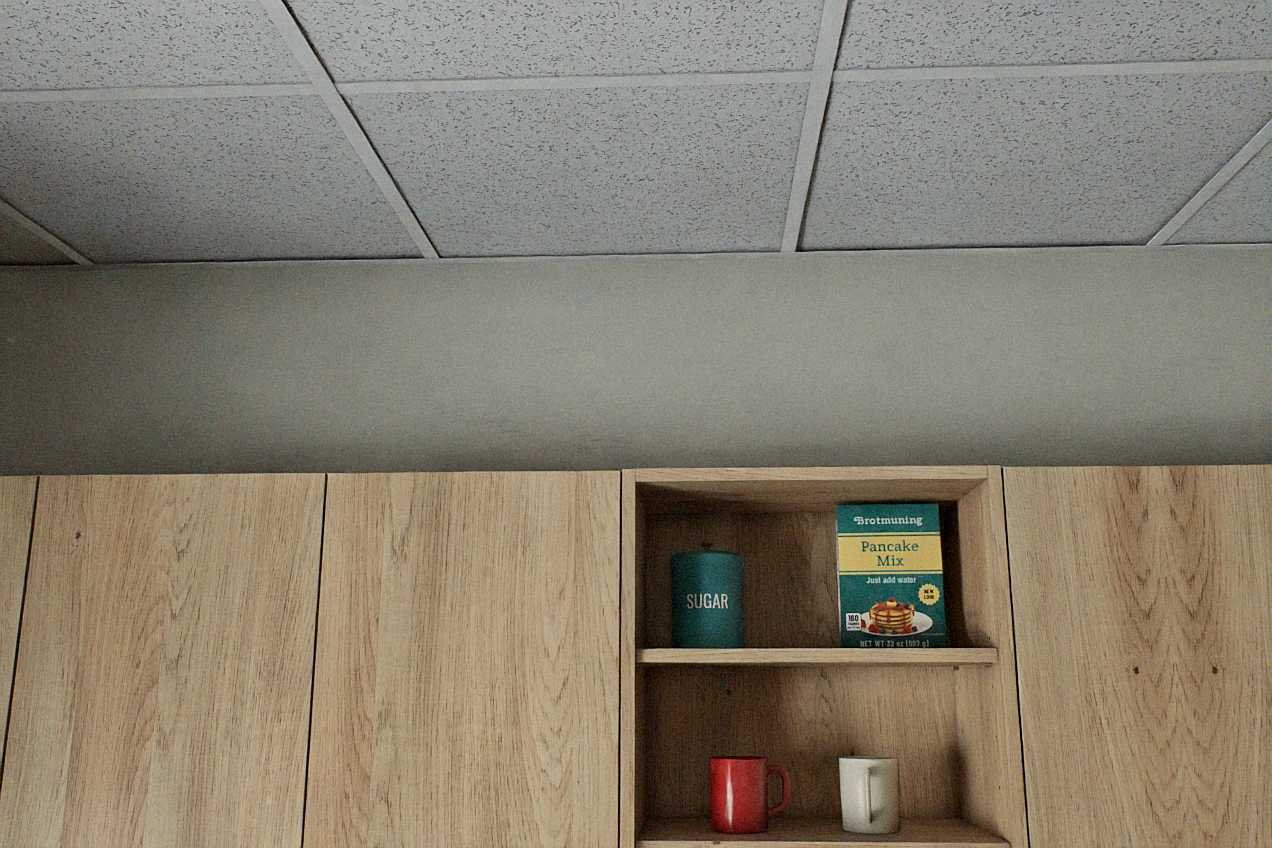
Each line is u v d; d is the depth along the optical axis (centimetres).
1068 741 143.1
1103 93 141.3
